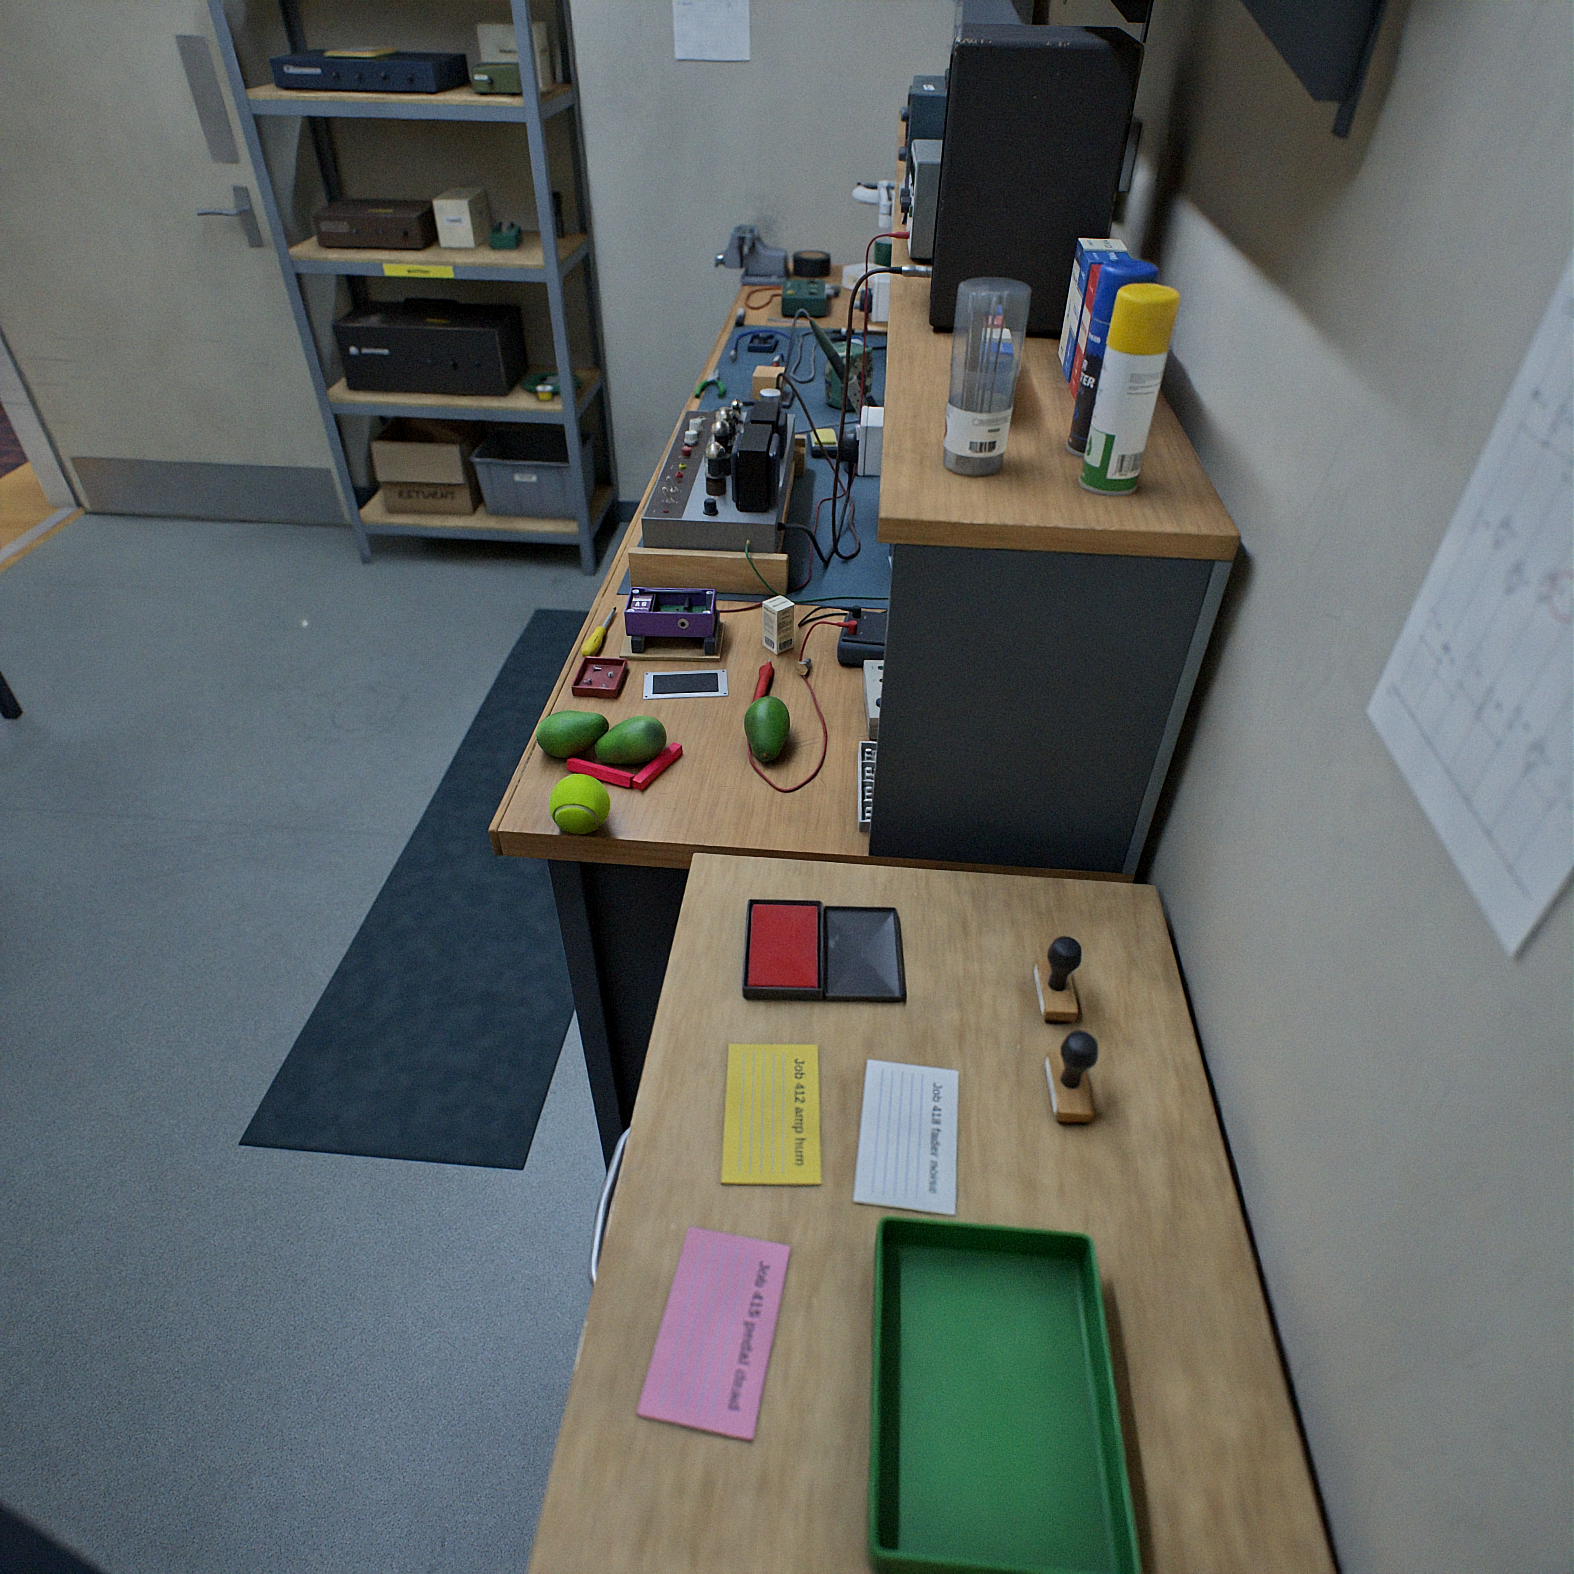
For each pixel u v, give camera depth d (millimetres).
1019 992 935
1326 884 719
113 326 3342
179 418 3523
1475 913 547
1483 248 580
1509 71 567
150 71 2878
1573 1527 449
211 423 3524
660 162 3051
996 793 1069
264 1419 1511
